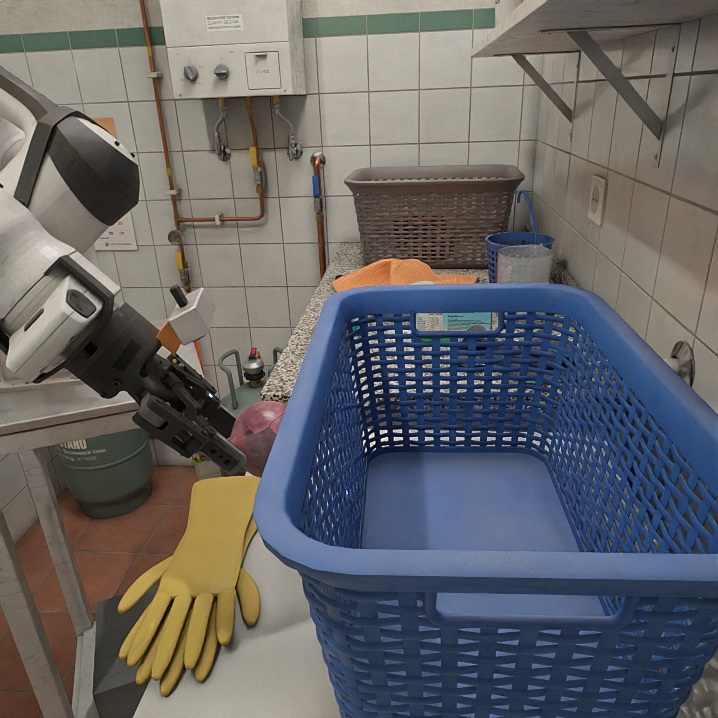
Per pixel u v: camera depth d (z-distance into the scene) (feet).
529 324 2.618
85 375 1.599
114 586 5.906
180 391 1.674
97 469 6.502
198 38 5.053
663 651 1.227
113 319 1.587
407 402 2.766
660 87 2.779
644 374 1.823
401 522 2.392
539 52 4.219
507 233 4.600
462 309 2.619
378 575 1.067
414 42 5.538
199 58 5.111
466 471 2.697
